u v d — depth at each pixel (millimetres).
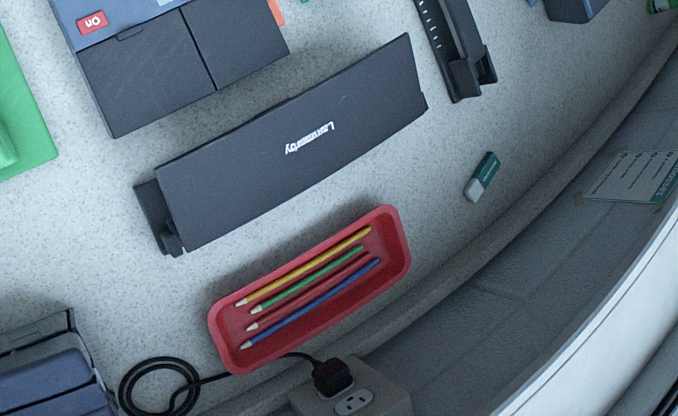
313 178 484
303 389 450
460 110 545
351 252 517
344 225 531
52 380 402
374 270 519
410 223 530
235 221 480
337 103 478
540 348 317
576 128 540
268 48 514
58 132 546
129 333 519
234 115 547
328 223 532
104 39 520
